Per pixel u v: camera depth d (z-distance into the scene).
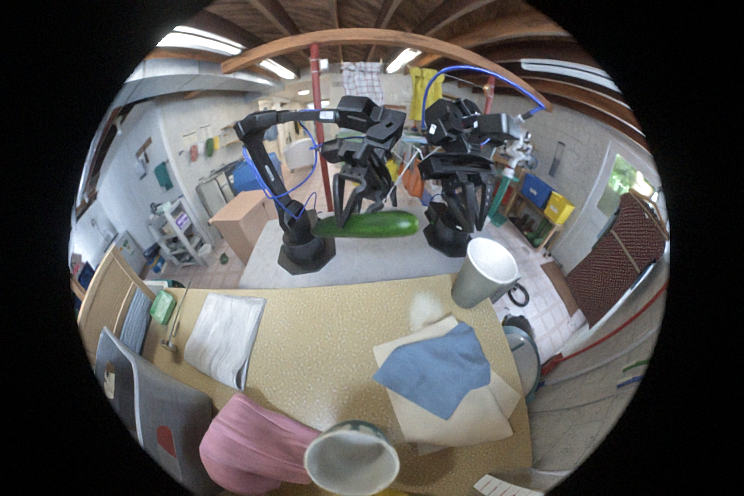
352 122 0.231
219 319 0.229
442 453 0.100
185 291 0.257
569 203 1.100
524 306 1.086
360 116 0.210
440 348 0.207
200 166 1.194
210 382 0.145
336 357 0.214
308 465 0.055
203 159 1.213
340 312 0.266
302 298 0.282
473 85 1.623
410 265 0.513
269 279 0.471
